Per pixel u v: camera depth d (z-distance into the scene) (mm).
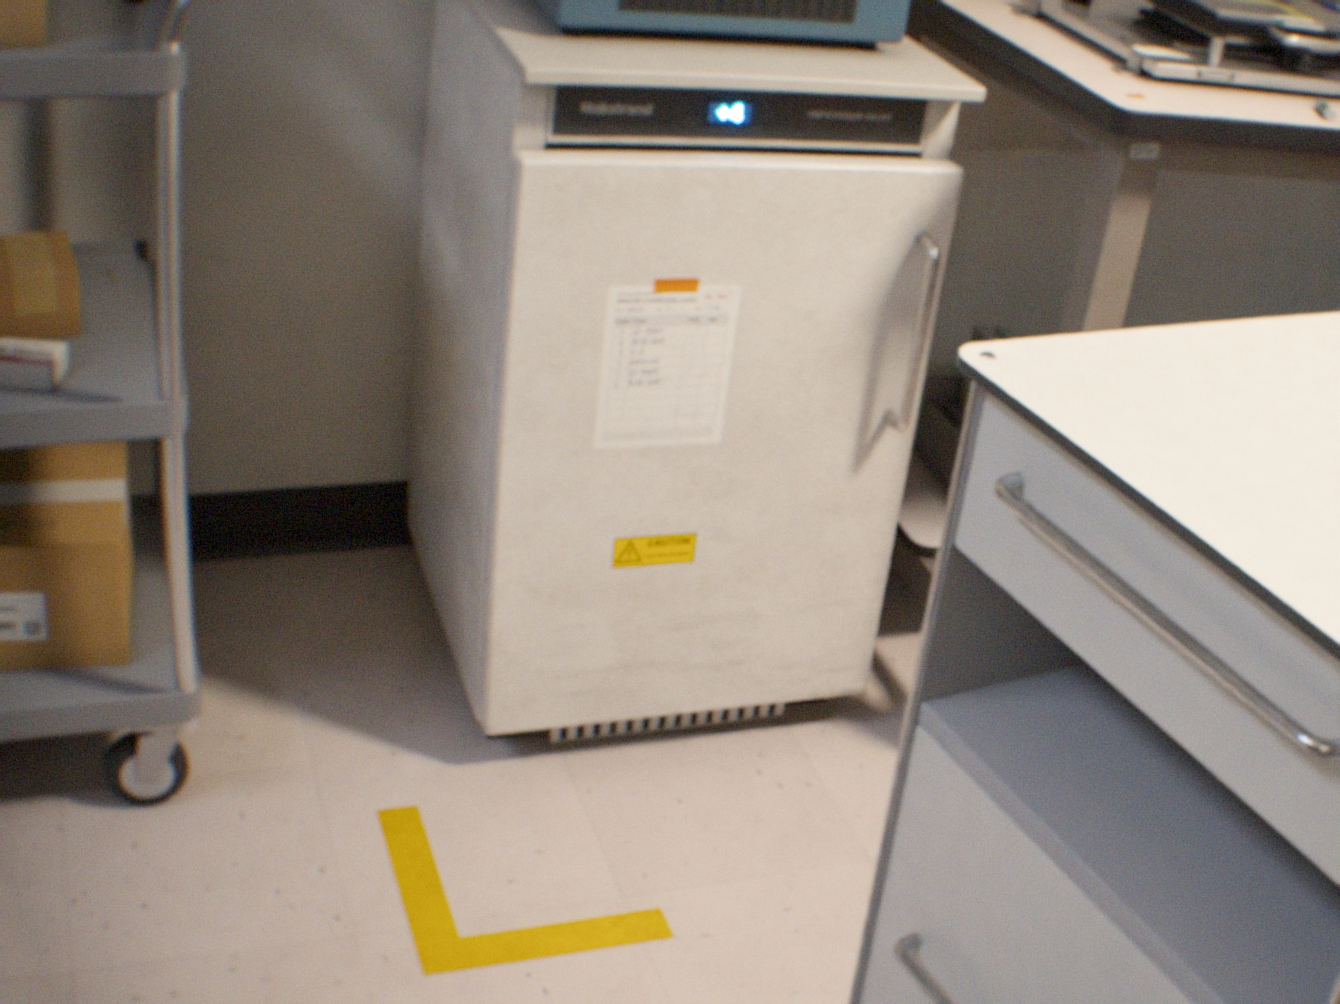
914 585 2312
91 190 1945
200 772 1900
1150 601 989
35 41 1437
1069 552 1031
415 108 2090
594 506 1879
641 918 1856
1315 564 941
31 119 1862
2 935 1610
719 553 1989
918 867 1281
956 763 1217
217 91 1957
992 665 1265
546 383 1771
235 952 1675
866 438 1996
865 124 1823
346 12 1981
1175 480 998
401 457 2346
